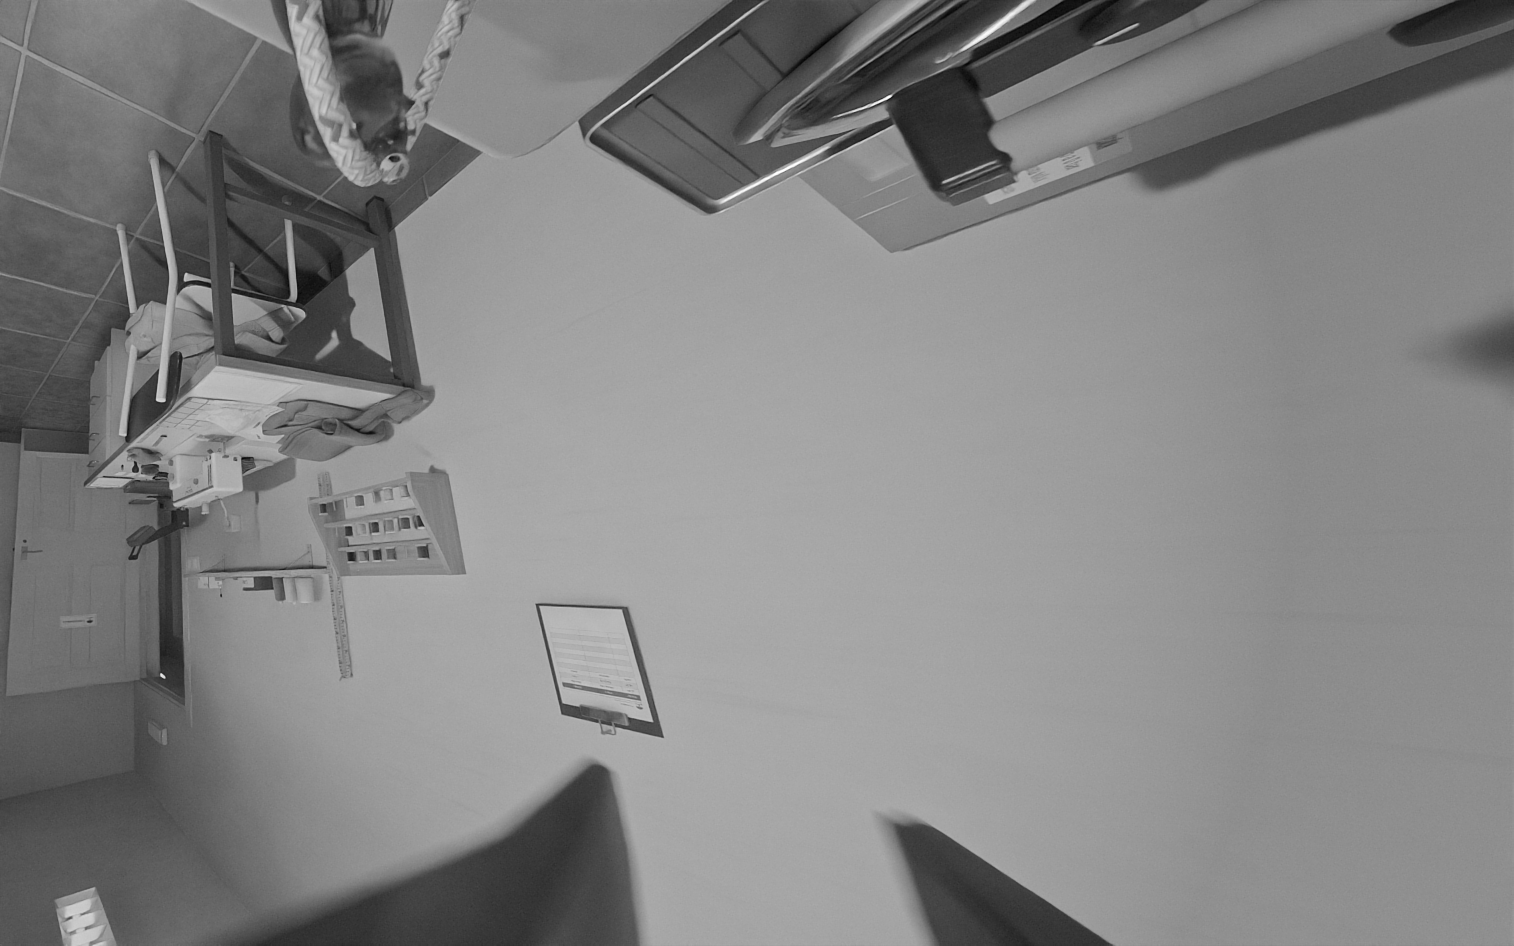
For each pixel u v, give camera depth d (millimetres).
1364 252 419
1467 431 385
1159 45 361
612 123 347
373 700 1420
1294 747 429
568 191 1022
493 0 254
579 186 1003
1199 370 473
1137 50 364
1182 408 479
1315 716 423
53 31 980
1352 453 418
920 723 599
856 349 664
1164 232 492
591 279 970
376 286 1532
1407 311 405
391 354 1340
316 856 1600
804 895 671
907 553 616
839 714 655
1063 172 485
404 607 1341
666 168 390
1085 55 366
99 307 1994
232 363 1027
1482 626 378
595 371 952
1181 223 485
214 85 1103
